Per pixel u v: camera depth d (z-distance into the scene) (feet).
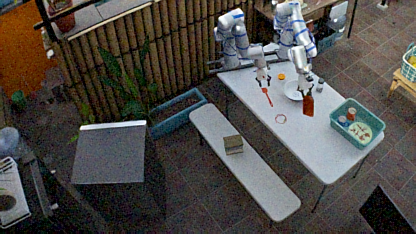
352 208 9.148
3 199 4.737
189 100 11.883
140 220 9.019
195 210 9.430
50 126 11.818
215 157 10.799
